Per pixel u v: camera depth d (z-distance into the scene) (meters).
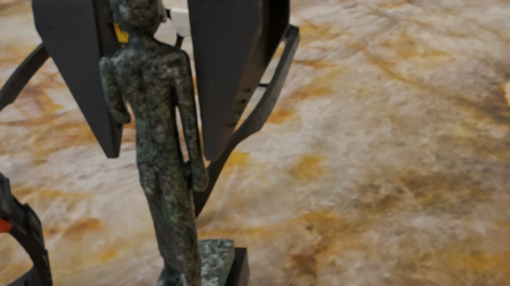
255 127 0.526
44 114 0.612
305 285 0.454
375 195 0.509
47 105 0.621
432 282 0.448
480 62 0.621
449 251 0.466
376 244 0.475
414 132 0.558
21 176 0.553
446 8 0.693
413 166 0.529
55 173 0.553
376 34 0.667
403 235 0.479
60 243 0.497
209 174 0.502
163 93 0.354
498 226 0.479
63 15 0.368
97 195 0.531
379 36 0.664
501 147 0.537
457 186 0.510
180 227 0.382
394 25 0.676
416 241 0.474
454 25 0.669
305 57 0.647
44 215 0.519
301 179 0.527
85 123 0.598
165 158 0.367
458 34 0.657
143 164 0.372
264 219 0.500
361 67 0.629
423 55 0.636
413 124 0.565
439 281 0.448
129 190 0.532
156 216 0.390
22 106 0.623
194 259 0.392
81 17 0.366
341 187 0.518
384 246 0.473
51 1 0.369
